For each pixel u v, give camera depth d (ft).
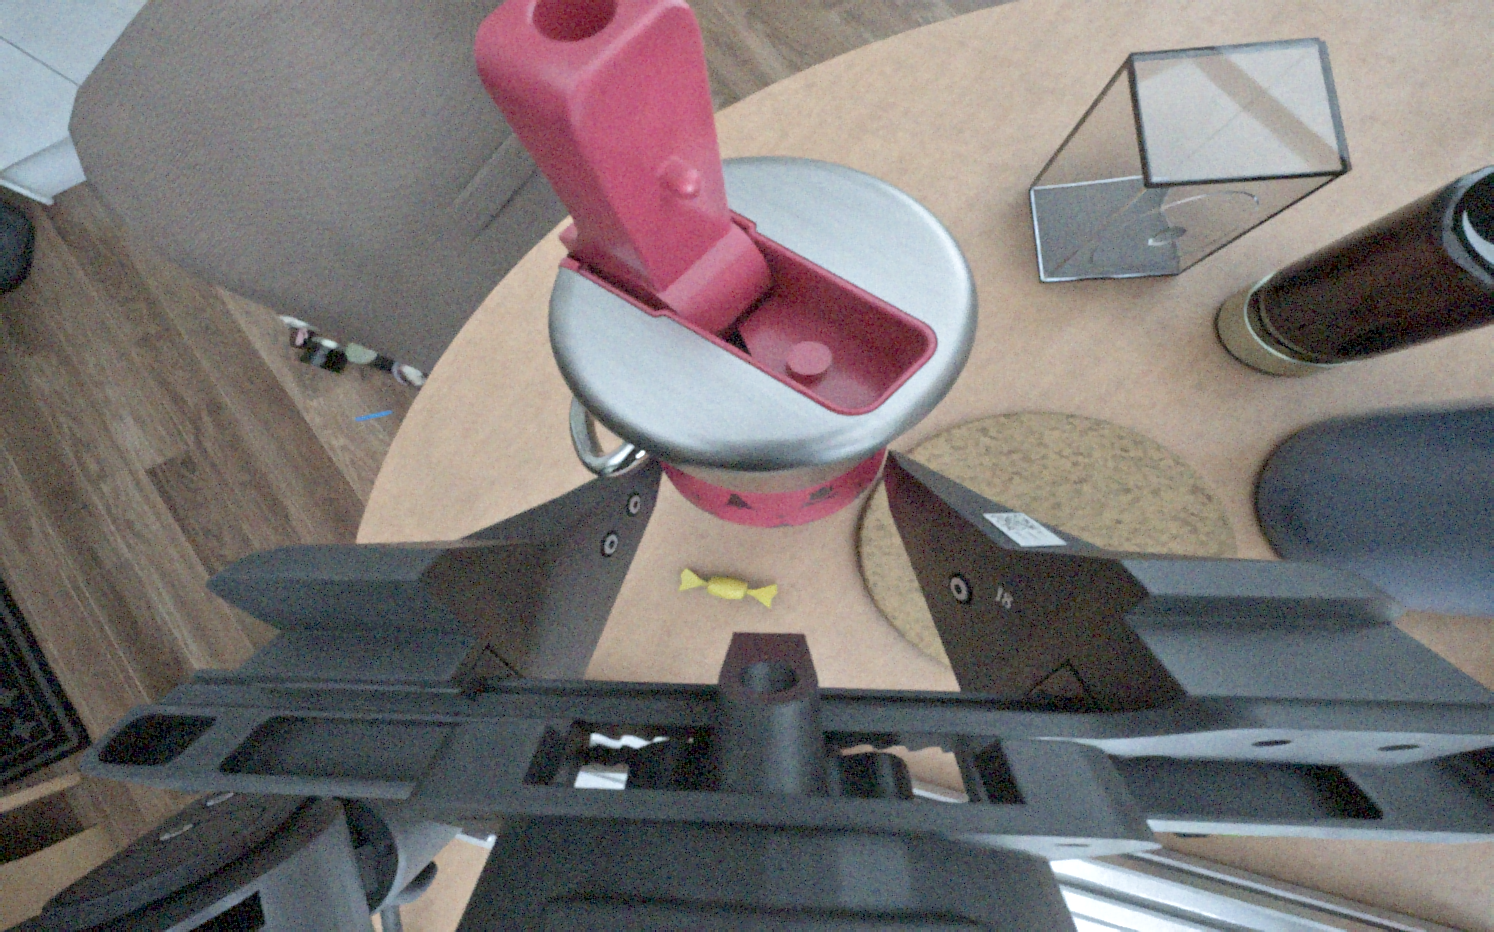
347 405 3.514
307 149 0.843
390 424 3.475
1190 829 0.171
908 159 0.879
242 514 3.470
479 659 0.204
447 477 0.867
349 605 0.184
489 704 0.200
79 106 0.661
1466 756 0.171
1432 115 0.826
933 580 0.324
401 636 0.204
